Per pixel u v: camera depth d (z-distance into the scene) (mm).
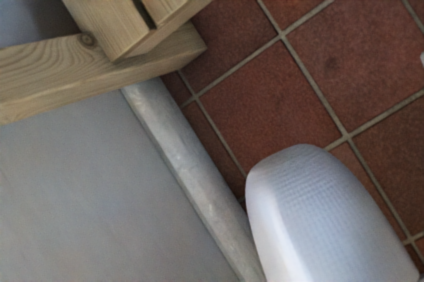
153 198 842
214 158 954
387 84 823
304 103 876
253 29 883
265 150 916
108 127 845
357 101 845
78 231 715
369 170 862
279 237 115
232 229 907
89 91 721
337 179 119
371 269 112
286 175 119
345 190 118
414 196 840
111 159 818
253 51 891
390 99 826
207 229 896
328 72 853
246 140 925
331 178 119
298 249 113
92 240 724
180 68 931
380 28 811
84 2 720
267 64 886
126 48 710
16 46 618
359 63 832
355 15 820
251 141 922
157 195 851
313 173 119
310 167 120
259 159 924
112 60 721
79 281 680
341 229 114
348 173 121
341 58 841
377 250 114
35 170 711
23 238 652
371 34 817
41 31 837
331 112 867
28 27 821
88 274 694
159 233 816
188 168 903
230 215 920
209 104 937
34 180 703
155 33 720
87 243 716
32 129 739
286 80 880
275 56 879
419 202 839
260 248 122
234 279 884
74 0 725
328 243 113
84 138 799
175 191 884
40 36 831
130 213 794
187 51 866
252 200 121
